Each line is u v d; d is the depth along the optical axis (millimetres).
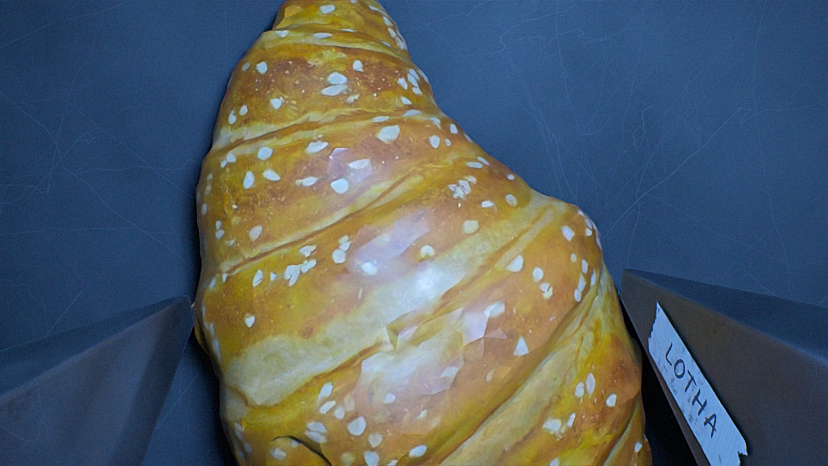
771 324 68
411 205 95
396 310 90
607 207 137
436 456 90
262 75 108
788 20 130
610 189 136
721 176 135
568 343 97
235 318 99
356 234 93
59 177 139
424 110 111
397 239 93
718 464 75
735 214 136
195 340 143
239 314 98
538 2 131
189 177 138
